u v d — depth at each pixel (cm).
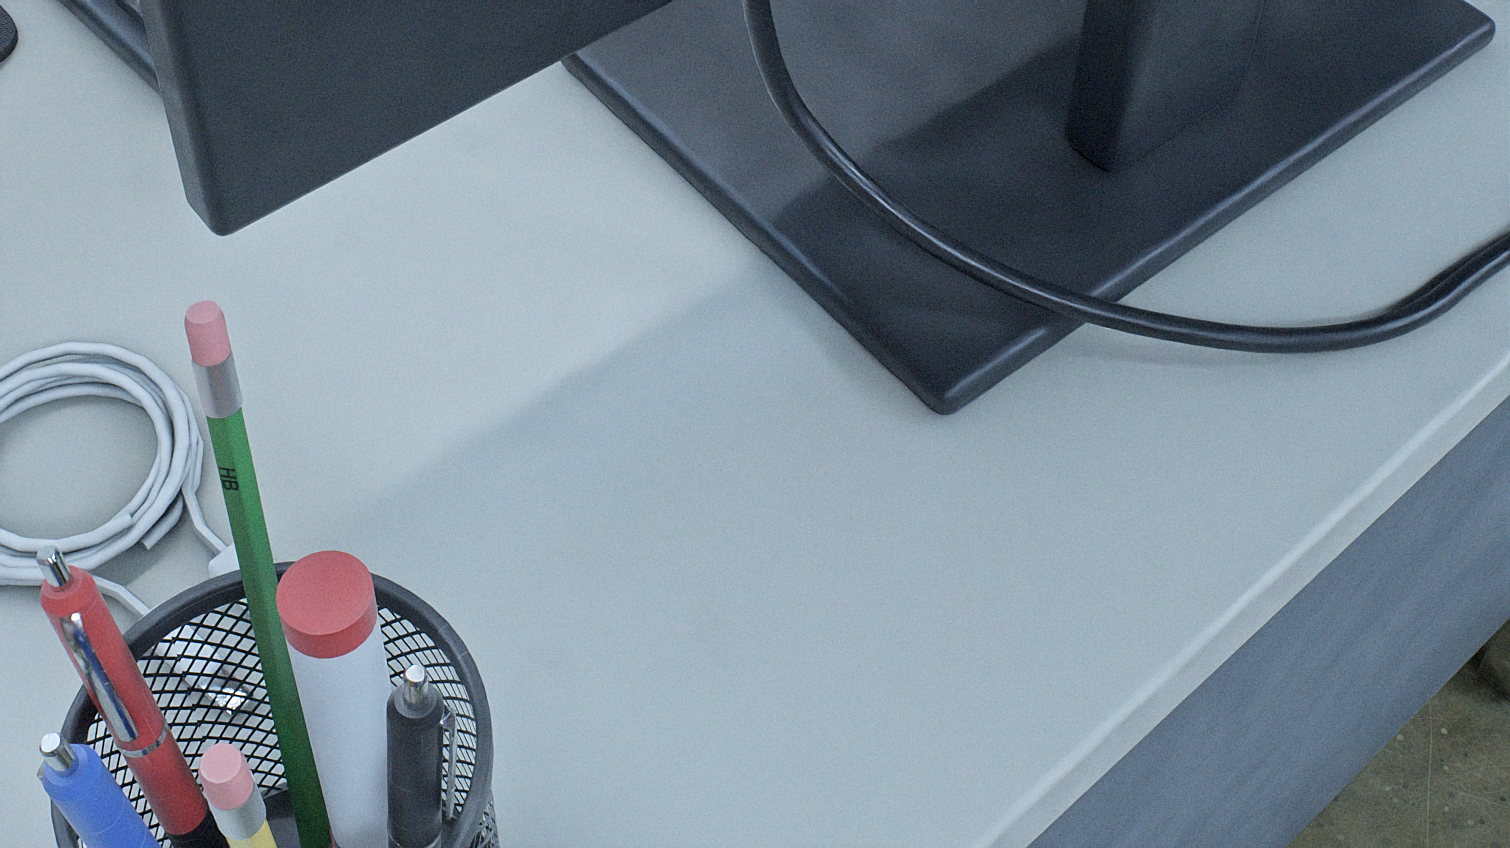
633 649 52.5
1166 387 58.3
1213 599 53.5
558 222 62.8
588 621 53.1
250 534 41.0
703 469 56.4
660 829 49.1
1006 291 57.8
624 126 65.6
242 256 61.9
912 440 57.0
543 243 62.2
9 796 49.8
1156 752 68.3
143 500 54.7
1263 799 84.6
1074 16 67.5
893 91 65.0
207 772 31.7
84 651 38.7
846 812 49.4
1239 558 54.3
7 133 65.5
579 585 53.8
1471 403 58.5
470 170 64.3
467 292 60.8
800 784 49.9
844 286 59.4
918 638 52.7
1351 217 62.8
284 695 43.8
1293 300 60.5
